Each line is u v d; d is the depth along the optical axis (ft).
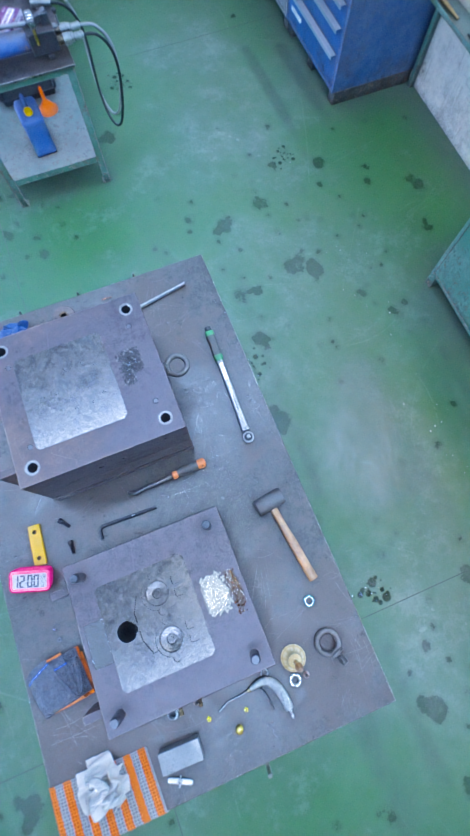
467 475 7.901
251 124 10.108
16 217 9.352
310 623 5.037
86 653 4.463
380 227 9.358
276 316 8.754
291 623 5.035
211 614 4.573
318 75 10.542
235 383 5.841
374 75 9.986
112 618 4.555
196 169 9.741
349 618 5.055
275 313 8.772
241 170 9.744
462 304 8.175
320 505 7.734
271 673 4.892
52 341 4.845
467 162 9.771
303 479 7.858
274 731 4.737
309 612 5.069
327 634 5.006
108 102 10.255
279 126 10.099
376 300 8.871
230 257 9.123
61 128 9.192
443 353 8.560
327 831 6.428
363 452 8.003
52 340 4.848
